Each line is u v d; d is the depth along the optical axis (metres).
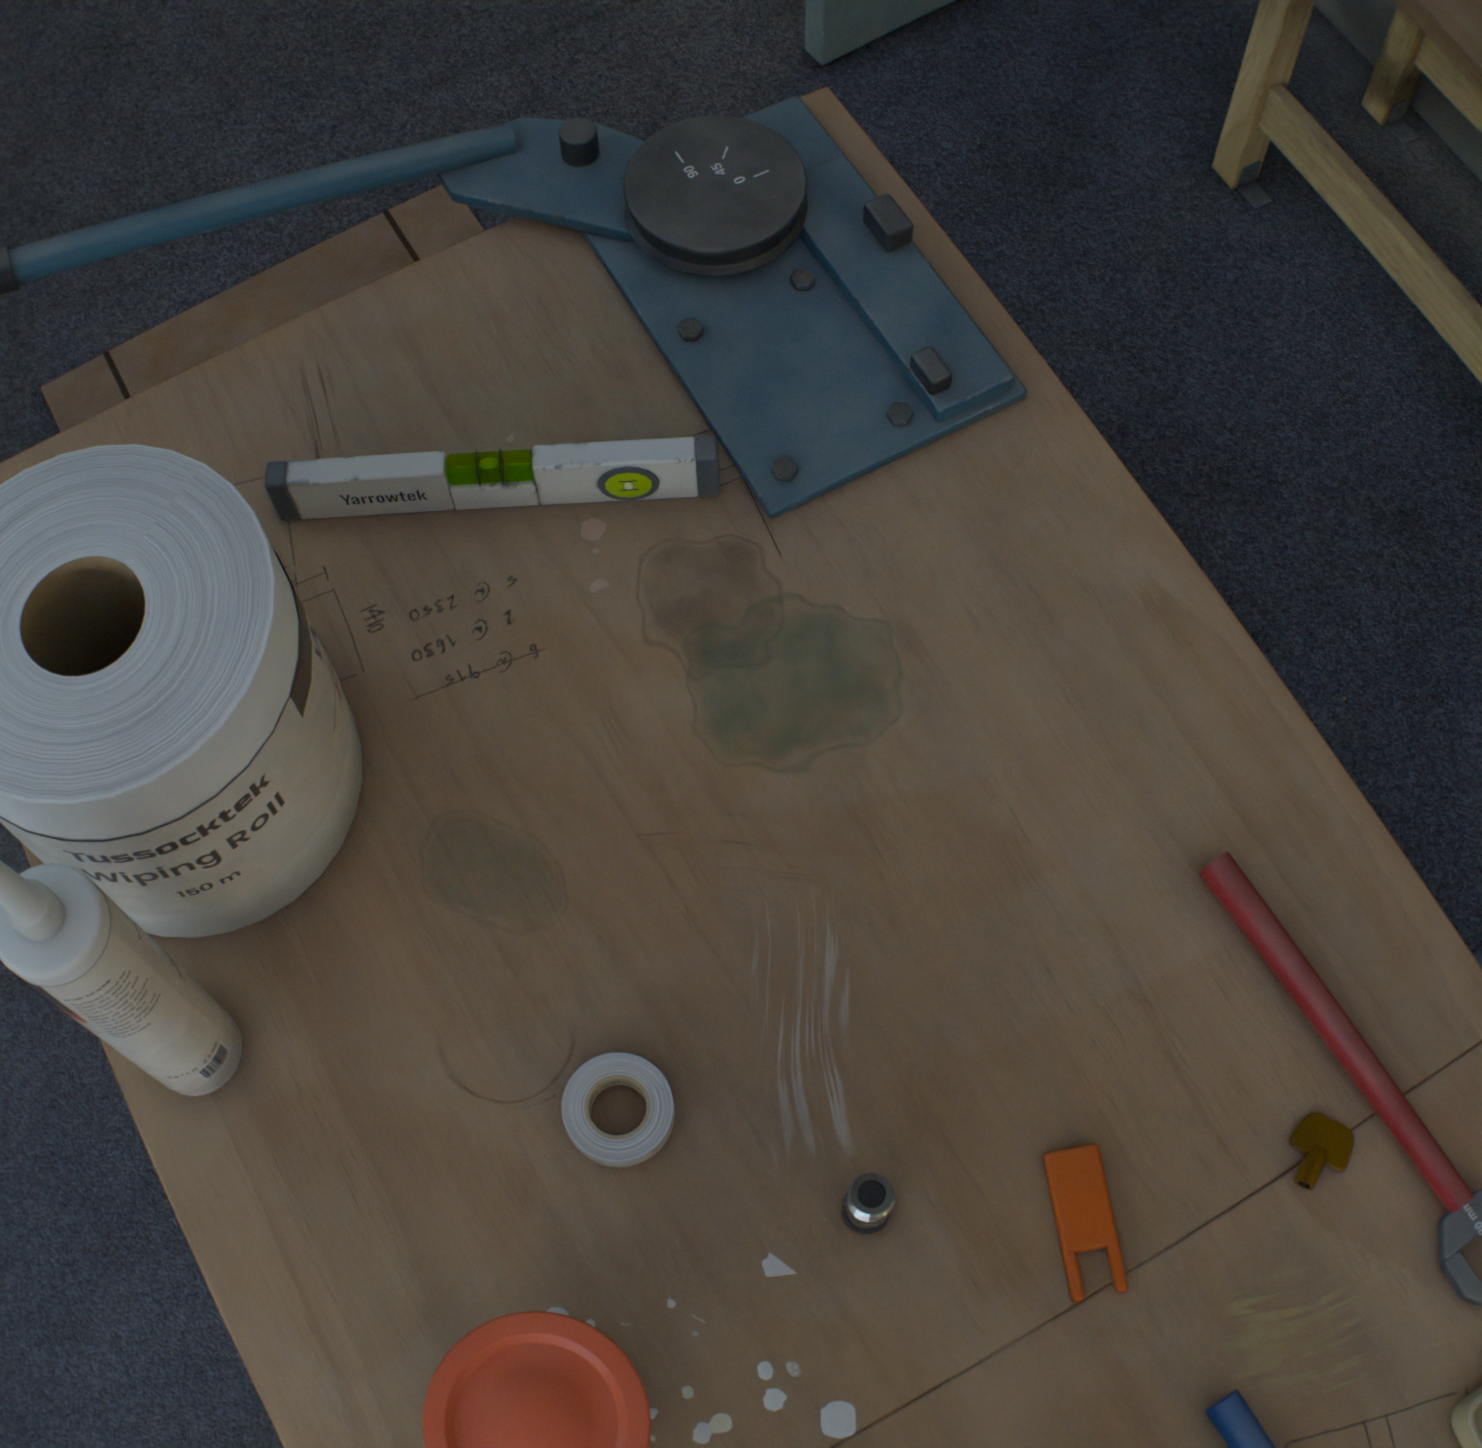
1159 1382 0.814
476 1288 0.835
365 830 0.929
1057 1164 0.851
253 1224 0.847
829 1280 0.836
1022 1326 0.826
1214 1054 0.878
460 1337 0.826
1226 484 2.054
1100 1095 0.871
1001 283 2.170
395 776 0.941
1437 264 1.954
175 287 2.185
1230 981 0.893
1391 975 0.893
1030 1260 0.839
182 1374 1.661
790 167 1.051
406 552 0.995
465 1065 0.879
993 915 0.909
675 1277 0.837
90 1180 1.739
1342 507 2.042
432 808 0.934
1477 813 1.887
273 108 2.305
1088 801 0.933
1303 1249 0.838
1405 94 2.241
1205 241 2.199
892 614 0.977
